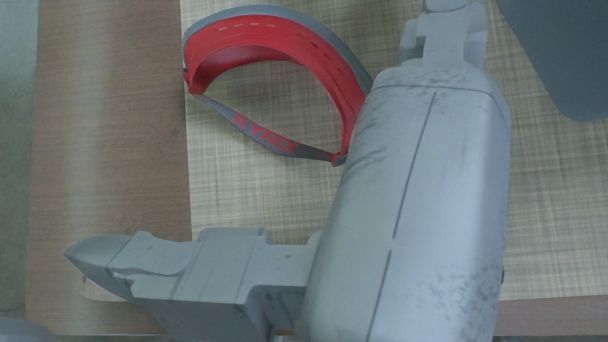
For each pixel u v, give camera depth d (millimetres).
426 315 66
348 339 68
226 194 318
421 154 78
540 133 288
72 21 362
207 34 266
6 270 1300
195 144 328
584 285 272
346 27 319
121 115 343
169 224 325
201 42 270
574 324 272
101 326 324
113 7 357
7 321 123
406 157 79
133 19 353
